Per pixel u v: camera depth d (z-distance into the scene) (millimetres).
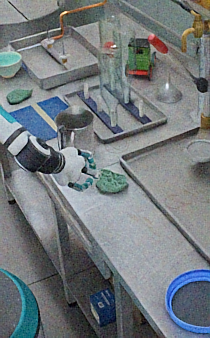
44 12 2739
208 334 1220
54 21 2778
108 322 2048
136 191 1665
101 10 2818
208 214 1547
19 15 2733
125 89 2013
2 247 2685
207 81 1688
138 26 2415
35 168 1374
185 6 1339
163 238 1495
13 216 2866
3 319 2011
